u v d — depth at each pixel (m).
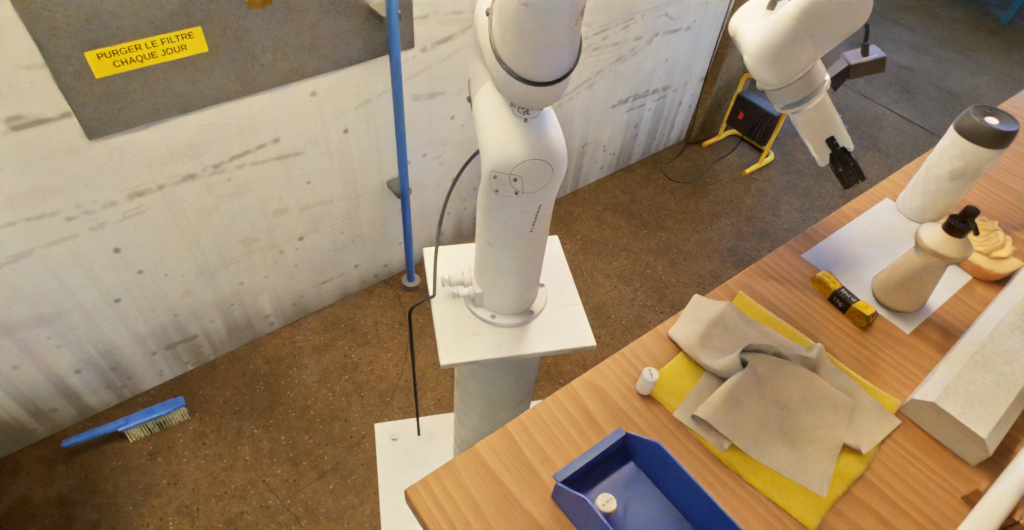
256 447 1.572
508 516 0.632
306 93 1.355
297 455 1.565
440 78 1.560
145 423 1.572
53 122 1.086
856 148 2.642
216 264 1.517
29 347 1.353
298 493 1.501
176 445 1.561
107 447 1.546
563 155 0.647
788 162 2.542
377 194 1.698
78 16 1.000
